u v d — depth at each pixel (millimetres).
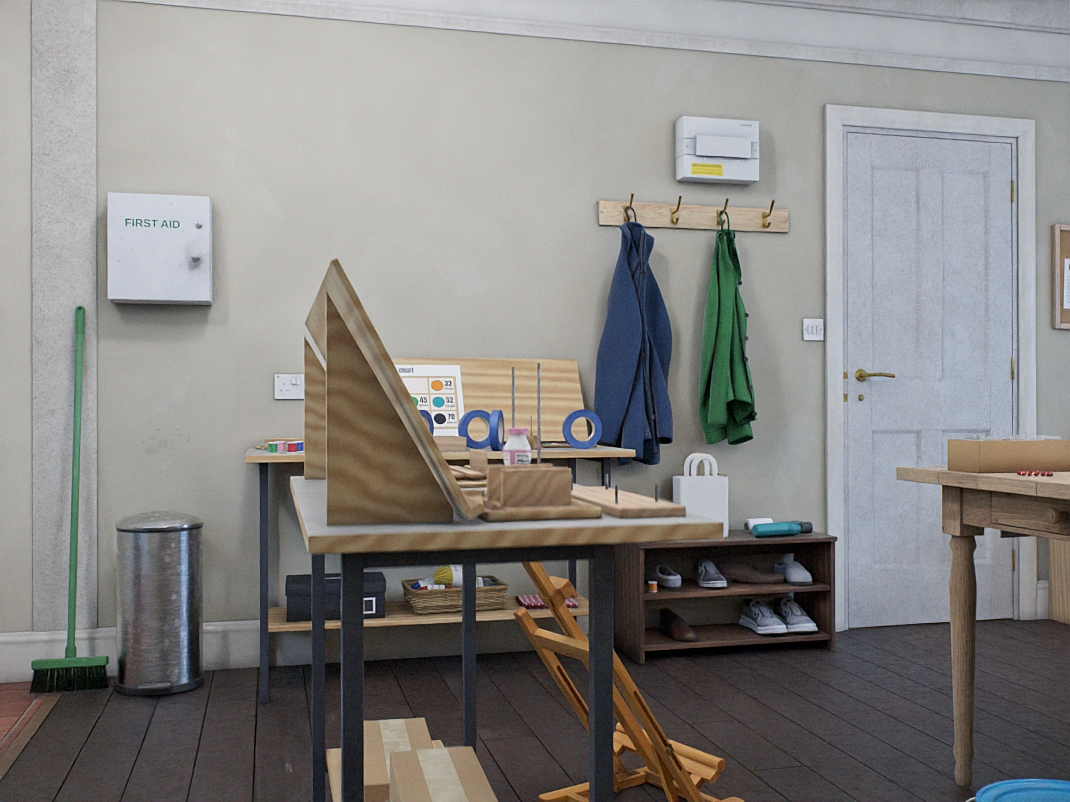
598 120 3984
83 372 3533
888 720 3026
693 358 4076
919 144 4325
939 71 4346
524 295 3912
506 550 1273
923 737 2870
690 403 4073
